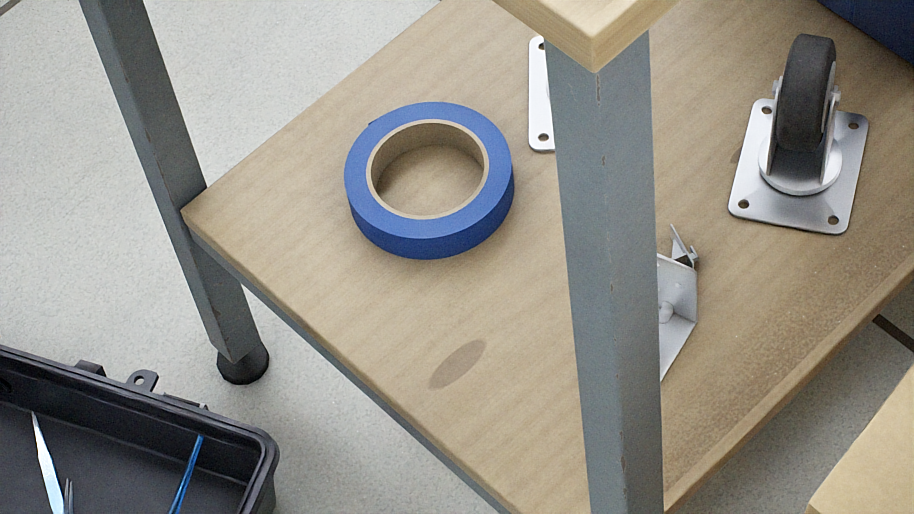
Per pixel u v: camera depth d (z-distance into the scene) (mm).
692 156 1333
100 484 1506
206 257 1415
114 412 1489
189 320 1592
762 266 1279
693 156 1333
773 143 1292
